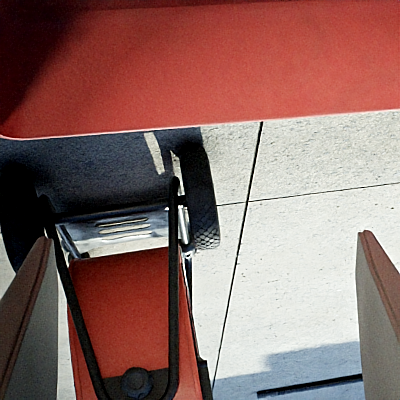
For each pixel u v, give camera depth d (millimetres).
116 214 2069
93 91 407
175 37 418
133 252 2243
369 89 438
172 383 1975
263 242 2814
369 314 208
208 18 421
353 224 2815
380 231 2926
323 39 435
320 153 2277
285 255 2972
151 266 2148
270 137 2140
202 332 3686
